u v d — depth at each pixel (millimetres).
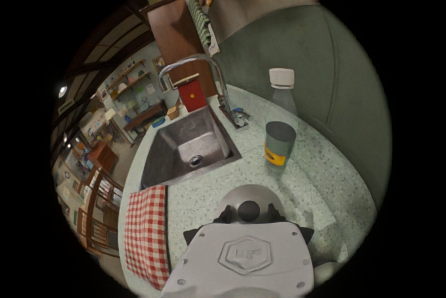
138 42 2648
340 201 77
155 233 143
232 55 308
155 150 457
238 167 252
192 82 516
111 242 523
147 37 2727
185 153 604
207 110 576
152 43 1521
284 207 154
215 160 506
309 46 68
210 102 642
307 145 155
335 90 72
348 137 73
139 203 224
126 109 2242
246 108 382
